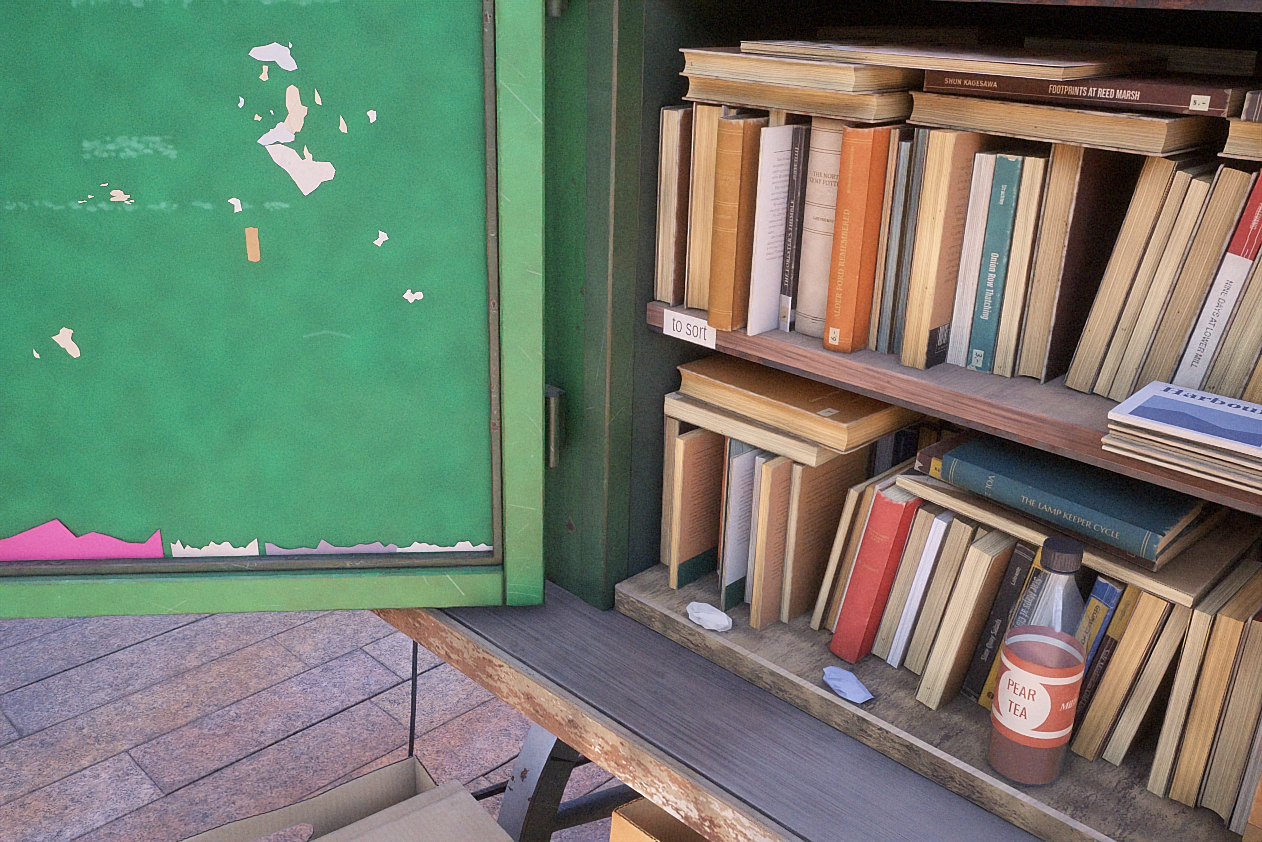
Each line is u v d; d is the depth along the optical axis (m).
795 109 1.017
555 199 1.168
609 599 1.274
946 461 0.997
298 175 1.087
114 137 1.060
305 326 1.142
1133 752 1.008
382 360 1.162
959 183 0.950
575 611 1.275
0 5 1.011
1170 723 0.931
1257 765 0.888
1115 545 0.912
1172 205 0.868
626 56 1.067
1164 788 0.949
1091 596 0.956
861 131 0.966
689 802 1.023
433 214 1.113
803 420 1.125
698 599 1.238
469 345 1.165
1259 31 1.079
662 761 1.039
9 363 1.128
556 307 1.208
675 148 1.118
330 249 1.116
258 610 1.227
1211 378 0.877
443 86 1.070
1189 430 0.791
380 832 1.385
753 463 1.175
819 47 0.965
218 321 1.132
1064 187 0.921
